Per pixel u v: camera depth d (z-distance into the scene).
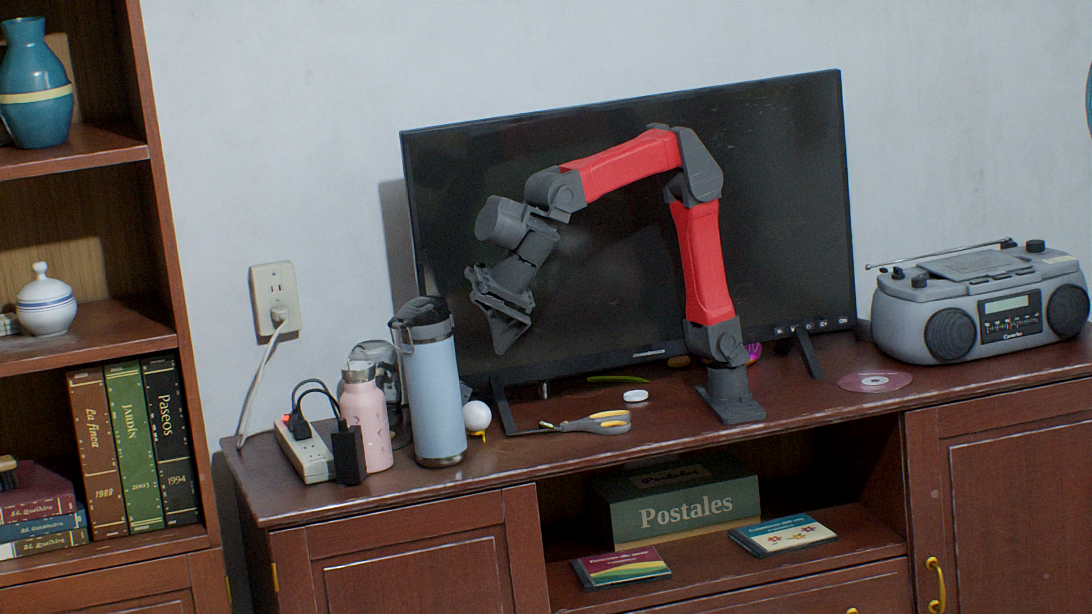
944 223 4.178
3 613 3.540
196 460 3.587
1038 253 3.948
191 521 3.647
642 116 3.734
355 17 3.818
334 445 3.532
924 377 3.777
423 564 3.560
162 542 3.580
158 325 3.592
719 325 3.665
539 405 3.850
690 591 3.707
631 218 3.768
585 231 3.753
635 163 3.539
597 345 3.802
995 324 3.809
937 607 3.791
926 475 3.748
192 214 3.822
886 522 3.868
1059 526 3.835
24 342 3.576
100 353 3.509
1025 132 4.178
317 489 3.557
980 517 3.793
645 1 3.940
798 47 4.030
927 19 4.080
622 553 3.844
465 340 3.742
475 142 3.672
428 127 3.657
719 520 3.921
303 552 3.503
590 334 3.795
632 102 3.725
